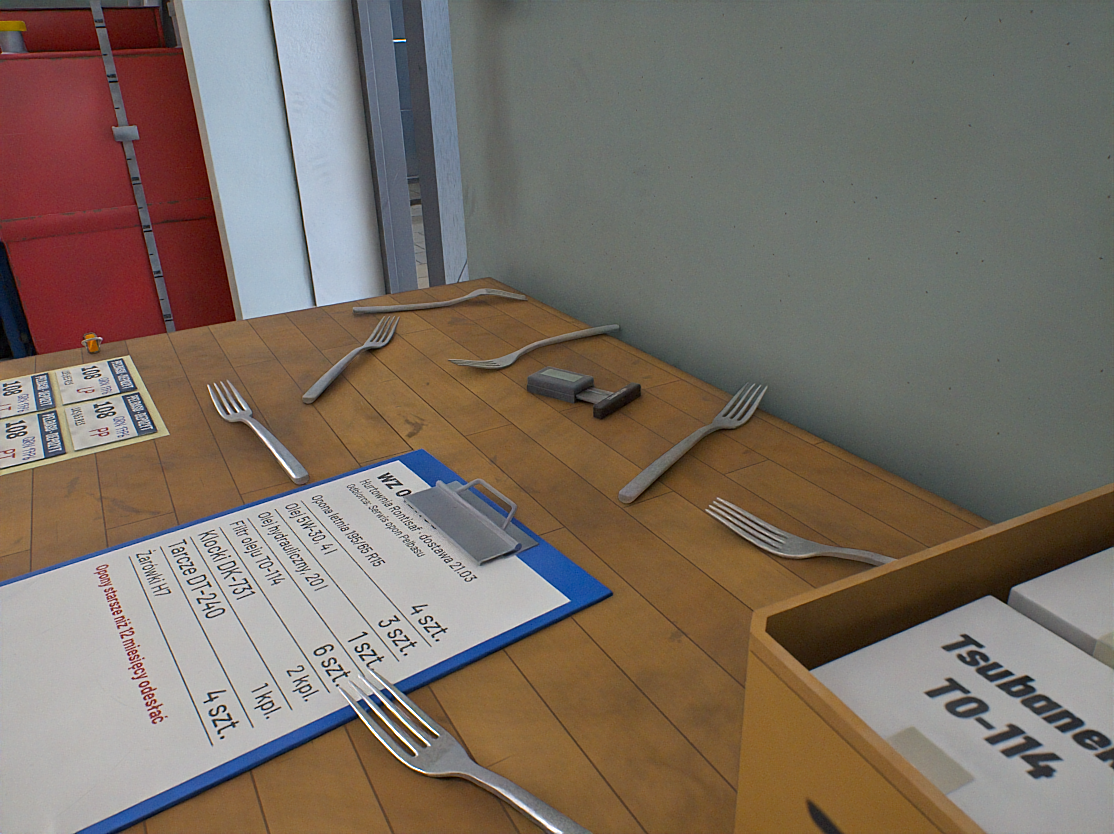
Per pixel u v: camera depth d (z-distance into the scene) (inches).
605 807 13.02
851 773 8.52
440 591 18.10
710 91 26.28
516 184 39.29
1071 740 8.81
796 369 25.75
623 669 15.85
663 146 28.98
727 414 26.24
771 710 9.64
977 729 9.00
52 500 22.69
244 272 78.55
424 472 23.16
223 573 19.01
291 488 22.83
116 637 17.05
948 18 18.91
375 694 14.84
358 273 83.43
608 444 24.61
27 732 14.73
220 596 18.21
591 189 33.66
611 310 34.43
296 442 25.49
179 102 77.64
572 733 14.43
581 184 34.24
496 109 39.33
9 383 30.81
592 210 33.96
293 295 81.52
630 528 20.37
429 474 23.04
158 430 26.63
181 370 31.63
